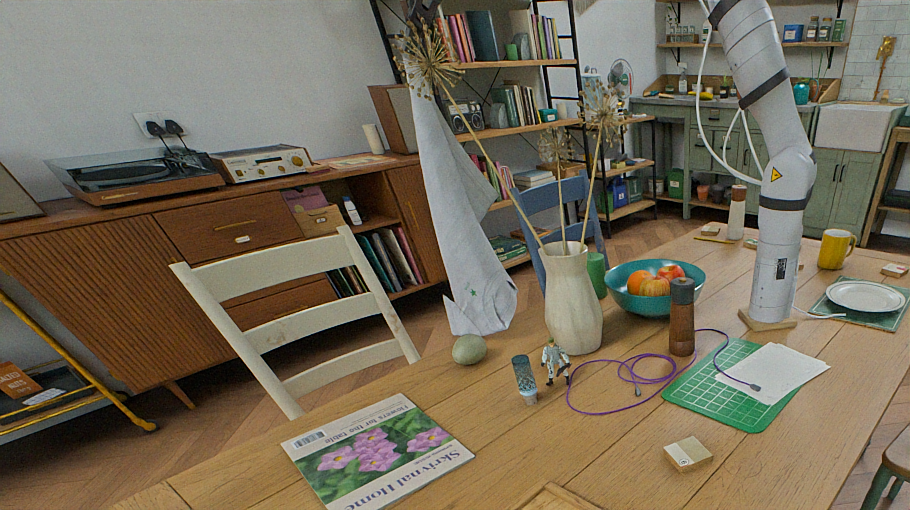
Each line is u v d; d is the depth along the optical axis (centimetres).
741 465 71.1
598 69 360.2
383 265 253.0
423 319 279.2
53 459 186.0
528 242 143.7
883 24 321.0
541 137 79.1
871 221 356.5
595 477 69.4
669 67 416.5
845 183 350.8
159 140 196.0
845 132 332.4
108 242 167.0
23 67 164.2
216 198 185.8
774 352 96.1
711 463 71.6
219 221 188.4
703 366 92.5
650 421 79.6
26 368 191.3
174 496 67.0
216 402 215.2
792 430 77.5
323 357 245.7
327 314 111.7
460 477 69.6
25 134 169.7
